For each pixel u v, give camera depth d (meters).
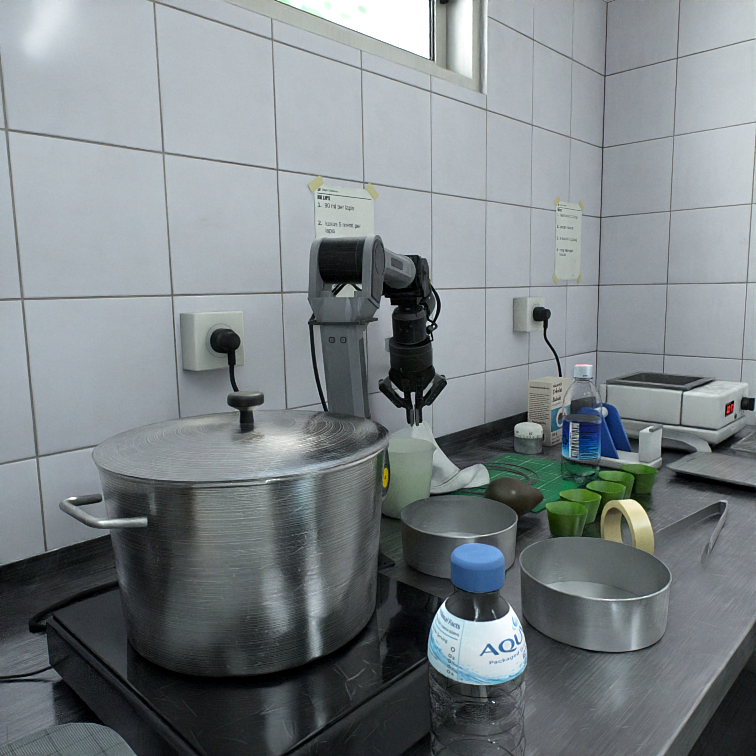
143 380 0.901
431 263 1.344
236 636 0.496
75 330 0.828
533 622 0.696
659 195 1.770
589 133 1.799
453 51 1.445
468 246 1.430
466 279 1.435
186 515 0.476
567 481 1.203
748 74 1.591
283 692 0.491
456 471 1.144
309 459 0.505
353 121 1.149
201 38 0.922
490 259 1.497
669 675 0.609
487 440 1.508
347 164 1.147
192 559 0.484
